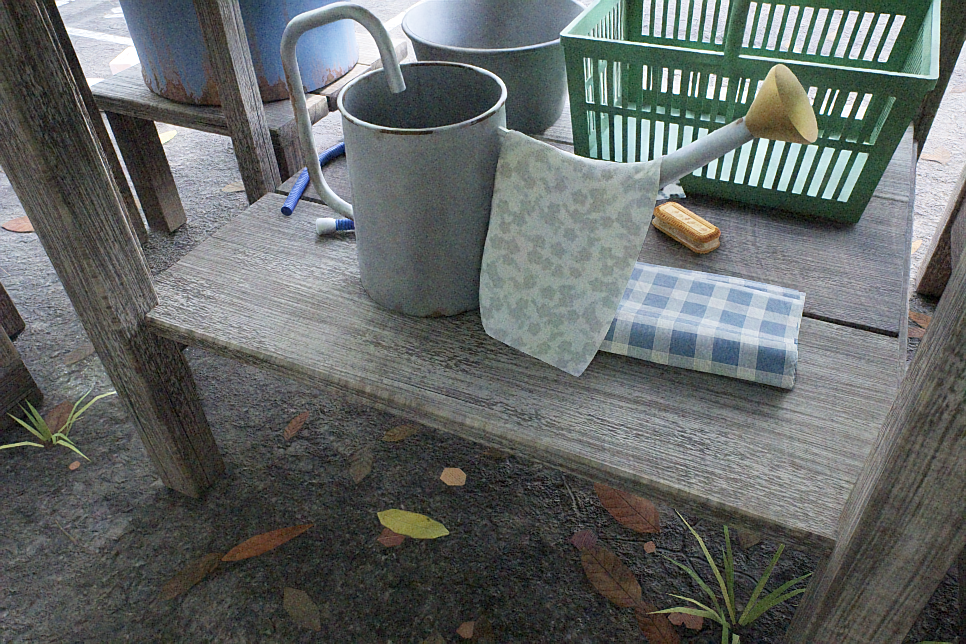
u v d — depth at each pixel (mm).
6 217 1383
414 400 632
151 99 1135
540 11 1071
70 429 972
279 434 953
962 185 1019
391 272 691
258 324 716
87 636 756
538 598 770
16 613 778
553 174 626
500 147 653
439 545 821
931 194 1346
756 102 527
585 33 868
